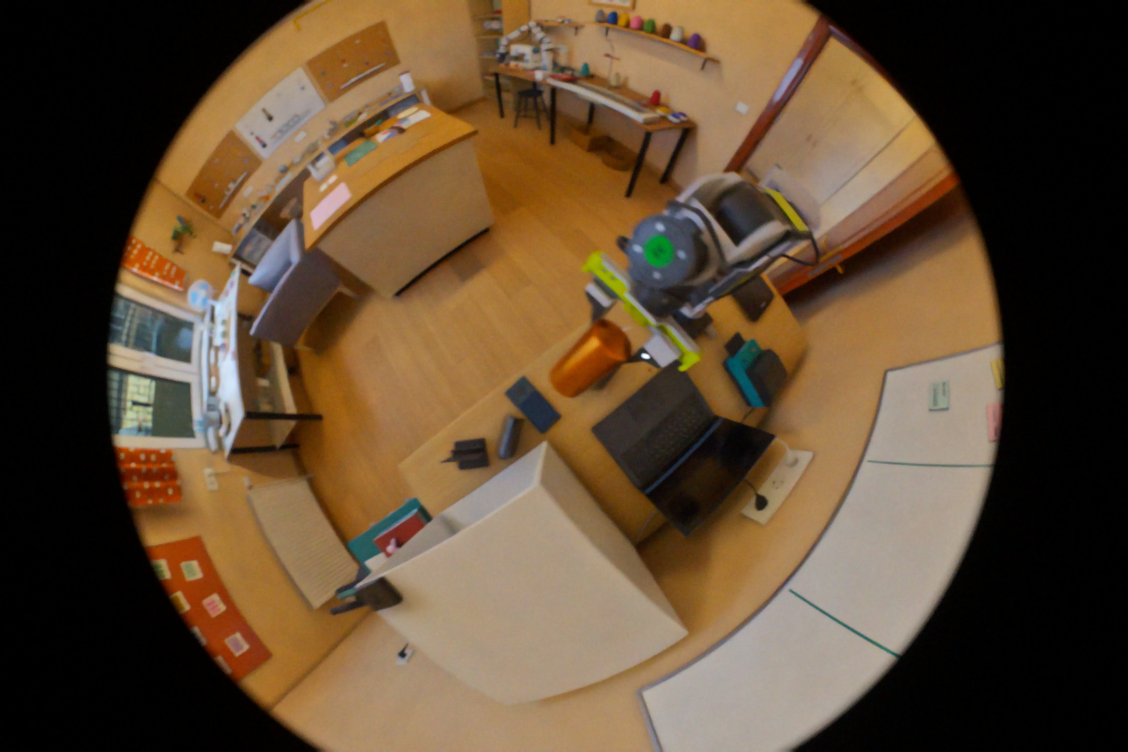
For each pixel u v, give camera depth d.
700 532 0.489
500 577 0.239
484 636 0.218
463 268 1.628
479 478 0.622
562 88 1.125
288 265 1.090
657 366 0.307
